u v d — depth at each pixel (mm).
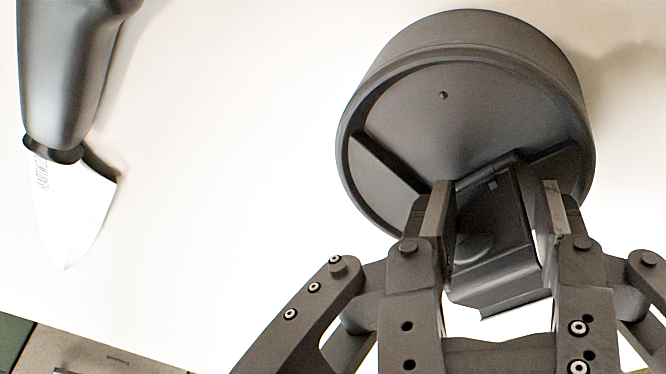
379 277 80
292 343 58
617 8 98
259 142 114
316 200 155
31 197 76
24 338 329
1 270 99
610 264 97
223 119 97
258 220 154
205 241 154
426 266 78
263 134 111
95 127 71
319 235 179
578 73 122
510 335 355
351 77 103
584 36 107
